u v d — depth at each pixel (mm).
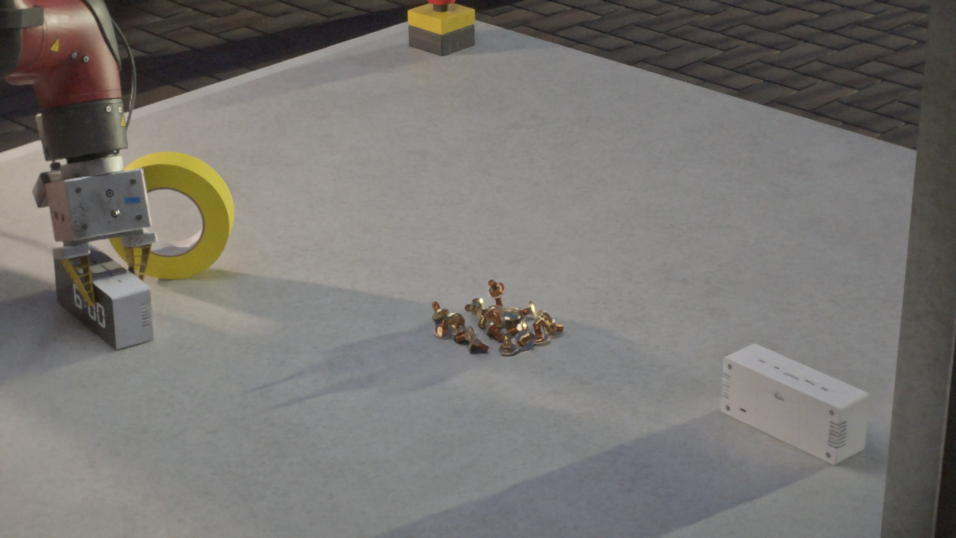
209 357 2122
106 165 2125
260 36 5546
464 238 2388
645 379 2079
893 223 2426
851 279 2289
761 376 1962
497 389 2060
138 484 1897
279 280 2287
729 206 2472
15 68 2025
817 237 2391
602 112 2754
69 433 1981
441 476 1909
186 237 2391
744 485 1895
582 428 1990
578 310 2220
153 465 1927
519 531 1825
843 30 5590
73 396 2048
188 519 1843
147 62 5359
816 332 2173
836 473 1914
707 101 2791
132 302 2125
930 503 1408
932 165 1322
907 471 1413
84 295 2143
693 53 5420
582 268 2315
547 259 2337
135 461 1934
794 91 5166
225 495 1879
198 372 2093
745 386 1982
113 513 1852
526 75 2884
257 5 5787
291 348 2140
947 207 1324
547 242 2378
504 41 3014
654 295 2253
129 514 1850
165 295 2253
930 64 1300
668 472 1916
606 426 1993
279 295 2253
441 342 2153
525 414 2015
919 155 1327
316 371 2095
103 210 2124
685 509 1858
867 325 2187
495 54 2963
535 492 1884
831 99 5113
